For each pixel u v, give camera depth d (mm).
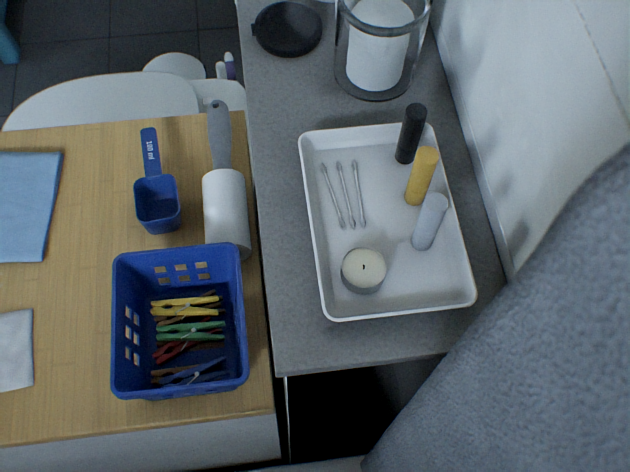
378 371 1273
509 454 262
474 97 574
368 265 527
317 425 1555
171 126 825
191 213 766
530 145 469
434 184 576
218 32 2152
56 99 1429
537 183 464
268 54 655
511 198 515
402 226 558
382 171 585
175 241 748
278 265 544
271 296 530
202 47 2119
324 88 635
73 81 1459
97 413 654
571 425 202
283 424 1555
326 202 568
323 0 688
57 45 2110
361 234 554
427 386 368
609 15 352
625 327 156
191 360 678
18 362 675
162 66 1728
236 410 658
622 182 154
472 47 566
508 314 236
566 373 196
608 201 158
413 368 947
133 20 2169
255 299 716
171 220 720
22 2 2198
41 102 1425
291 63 650
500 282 541
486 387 268
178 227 748
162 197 772
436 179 575
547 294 201
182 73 1718
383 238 552
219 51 2112
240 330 616
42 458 742
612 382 168
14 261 725
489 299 533
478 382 277
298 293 532
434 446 381
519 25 467
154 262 660
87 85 1451
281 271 541
